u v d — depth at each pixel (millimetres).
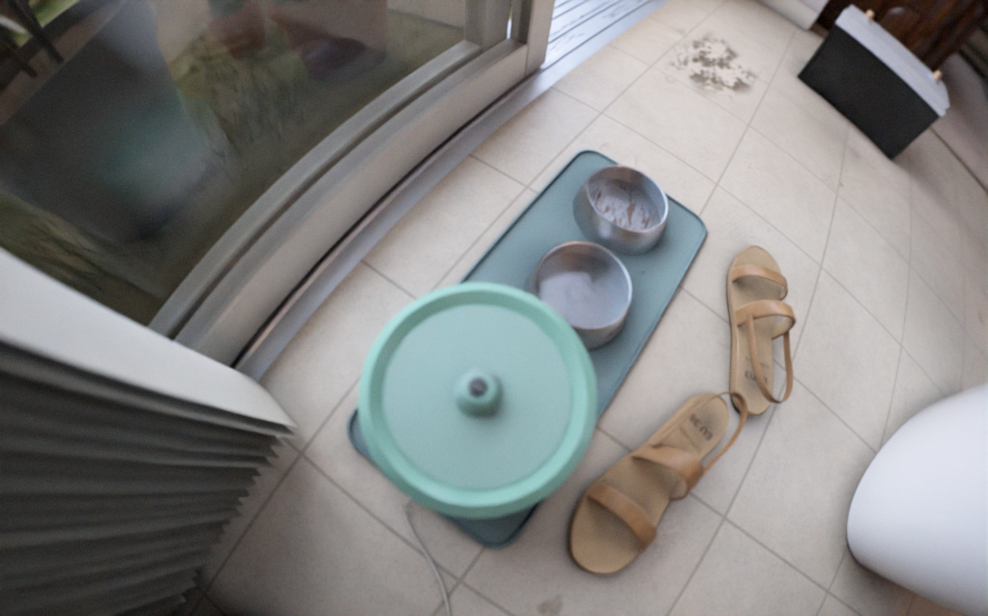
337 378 430
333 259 466
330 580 371
